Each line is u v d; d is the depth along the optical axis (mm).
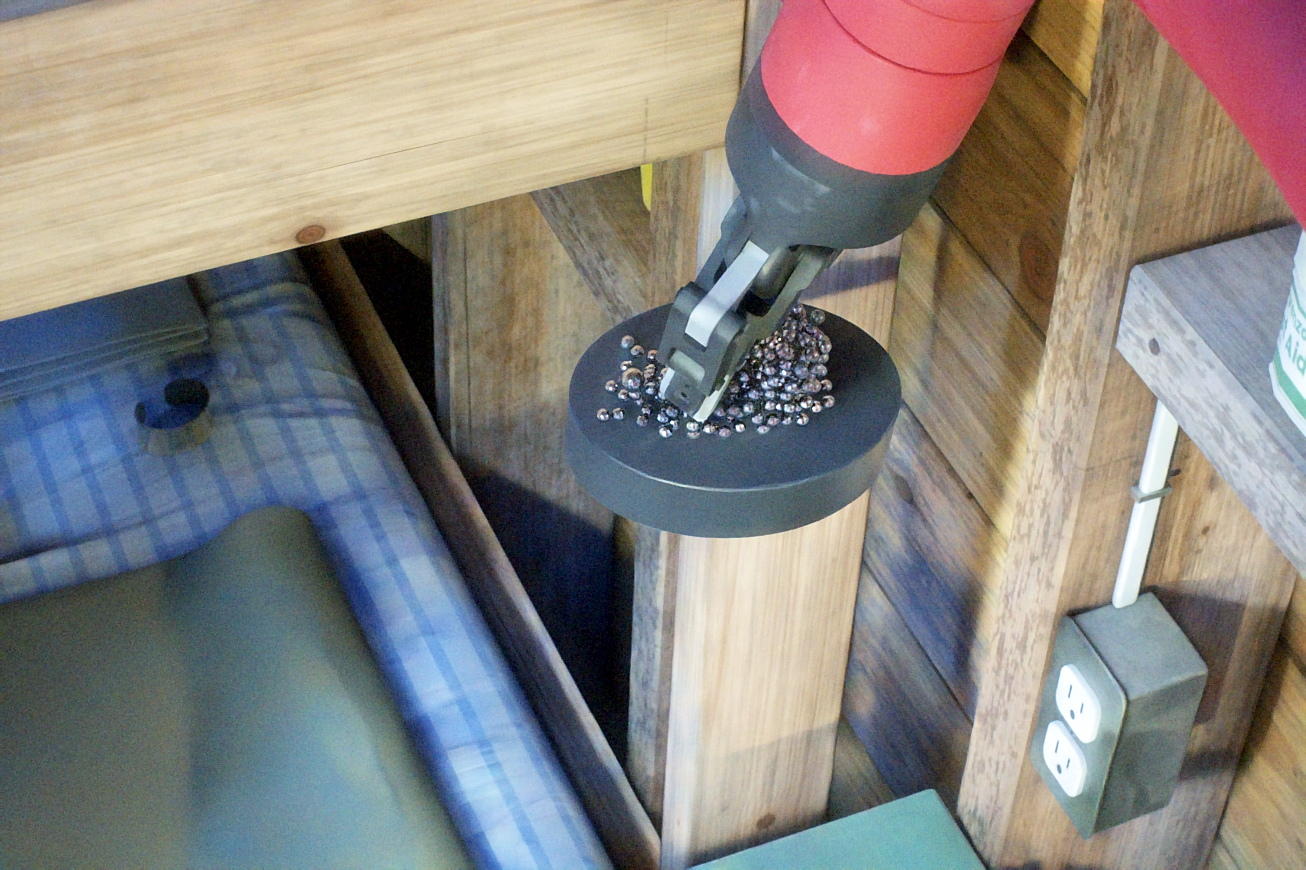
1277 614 1206
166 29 925
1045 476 1094
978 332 1461
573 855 1688
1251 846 1300
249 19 937
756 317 918
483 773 1735
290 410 2002
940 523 1578
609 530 2221
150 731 1752
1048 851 1263
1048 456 1086
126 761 1732
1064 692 1131
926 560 1613
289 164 990
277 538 1897
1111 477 1074
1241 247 993
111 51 921
